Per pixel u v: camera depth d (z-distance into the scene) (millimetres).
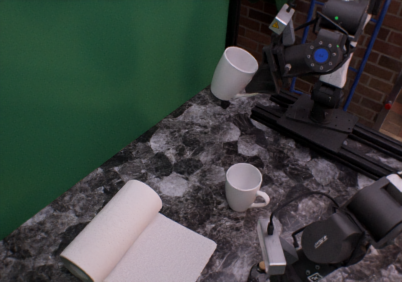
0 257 700
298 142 998
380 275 703
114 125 876
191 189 858
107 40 723
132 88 867
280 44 643
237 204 777
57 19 601
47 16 582
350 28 582
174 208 815
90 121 796
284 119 1001
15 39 554
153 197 736
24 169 696
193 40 988
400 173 483
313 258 433
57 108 697
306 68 640
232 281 688
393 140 961
